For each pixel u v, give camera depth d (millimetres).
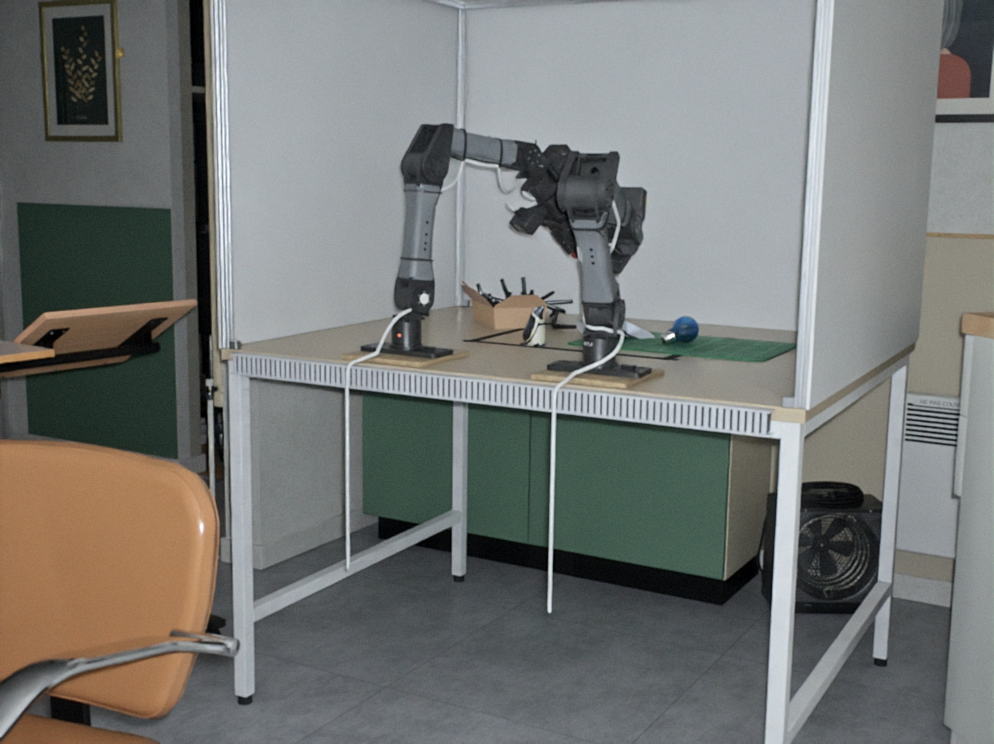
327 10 2836
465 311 3346
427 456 3764
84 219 4769
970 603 2351
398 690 2832
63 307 4895
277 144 2721
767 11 2966
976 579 2331
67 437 4987
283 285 2785
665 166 3141
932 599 3447
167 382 4668
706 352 2635
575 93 3231
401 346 2492
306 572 3640
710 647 3115
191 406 4725
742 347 2717
